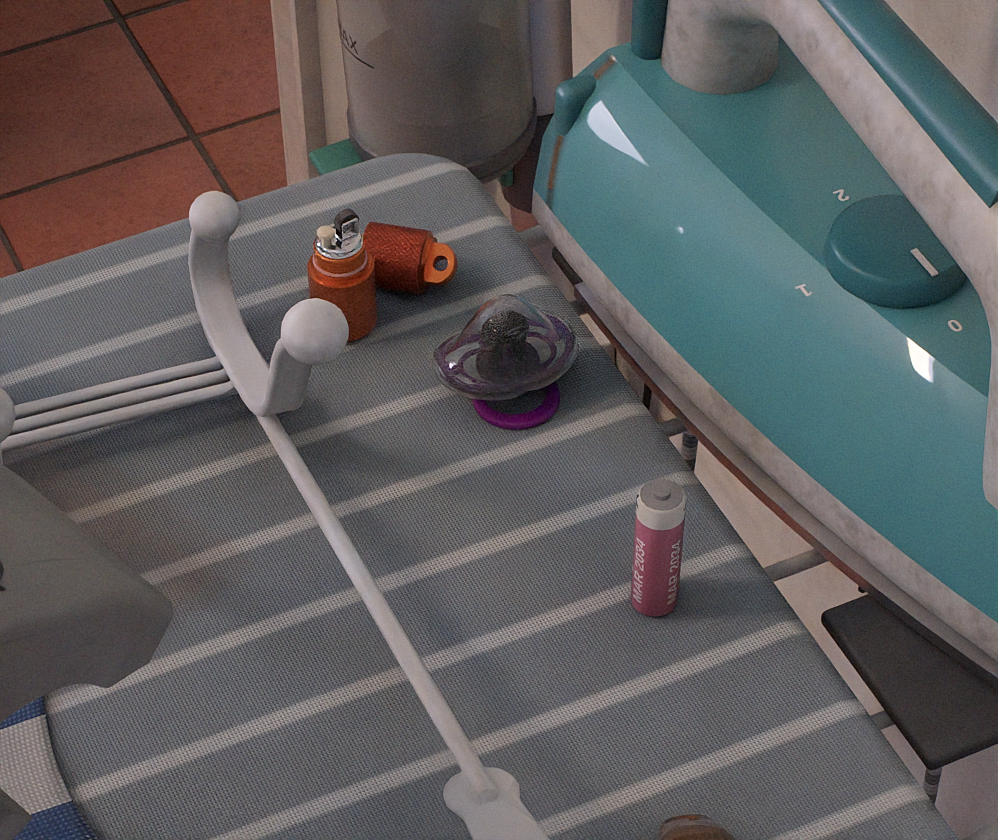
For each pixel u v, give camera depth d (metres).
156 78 2.313
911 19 0.948
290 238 0.860
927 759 0.722
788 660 0.734
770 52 0.796
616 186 0.804
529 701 0.728
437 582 0.759
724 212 0.770
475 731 0.722
